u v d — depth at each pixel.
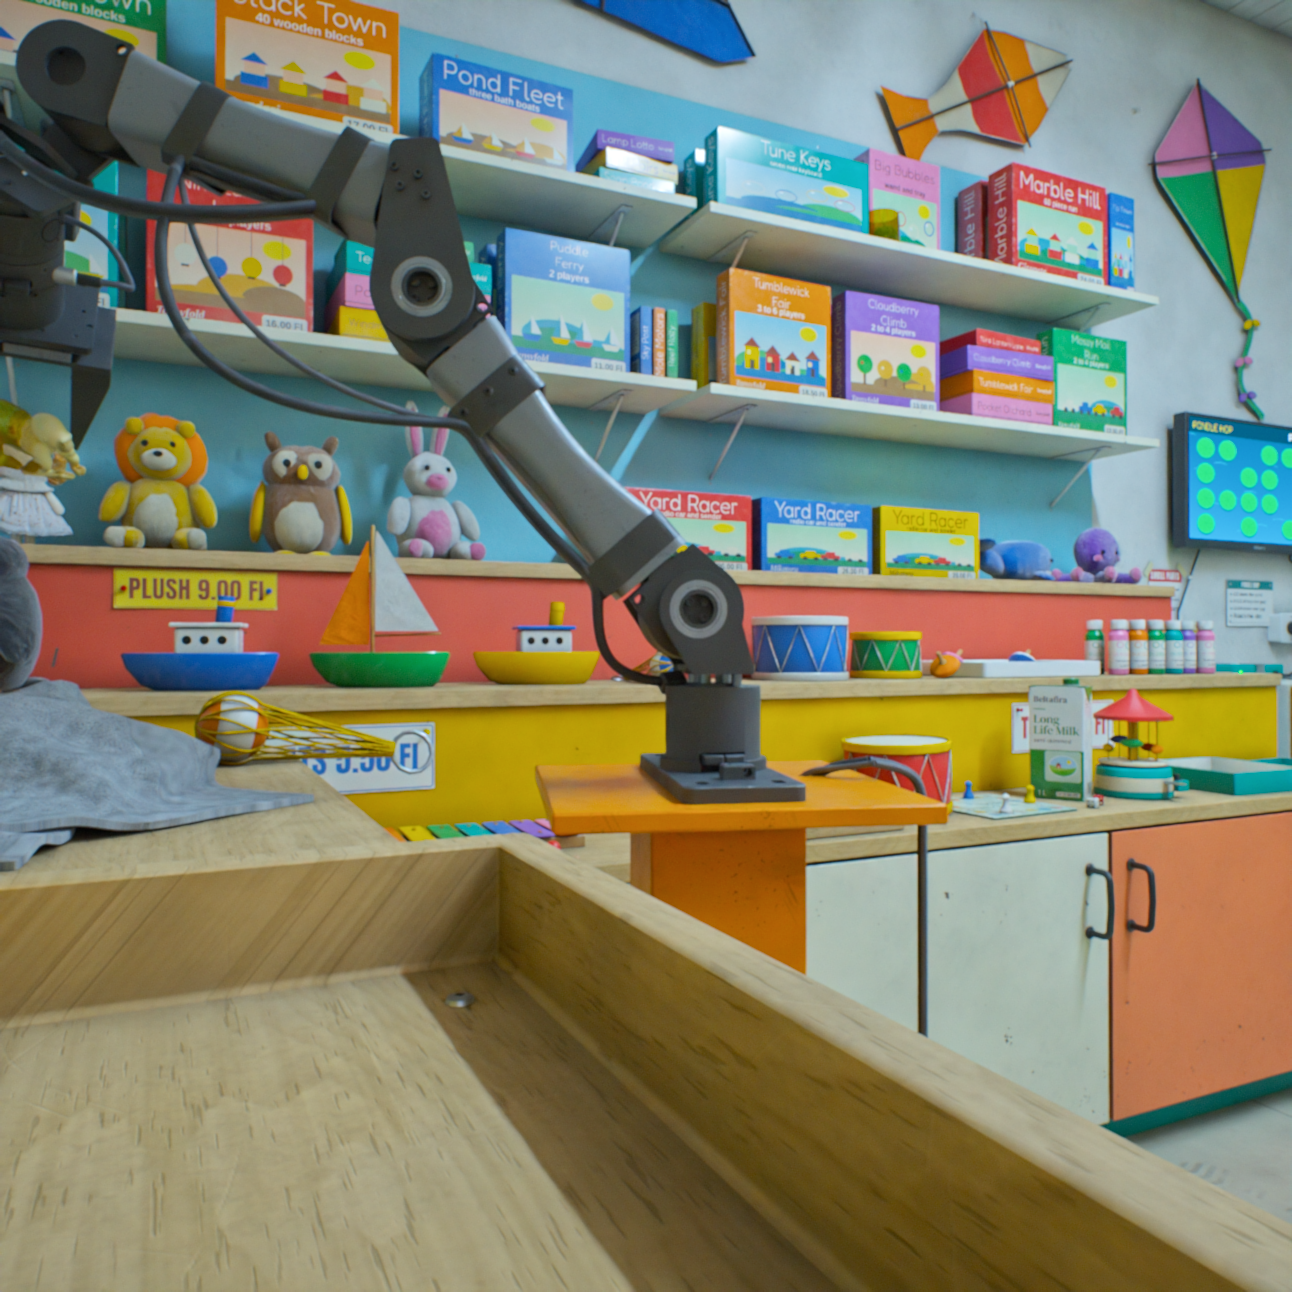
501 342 0.646
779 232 1.999
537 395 0.650
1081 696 1.691
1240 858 1.708
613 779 0.698
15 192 0.615
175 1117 0.175
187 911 0.233
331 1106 0.179
